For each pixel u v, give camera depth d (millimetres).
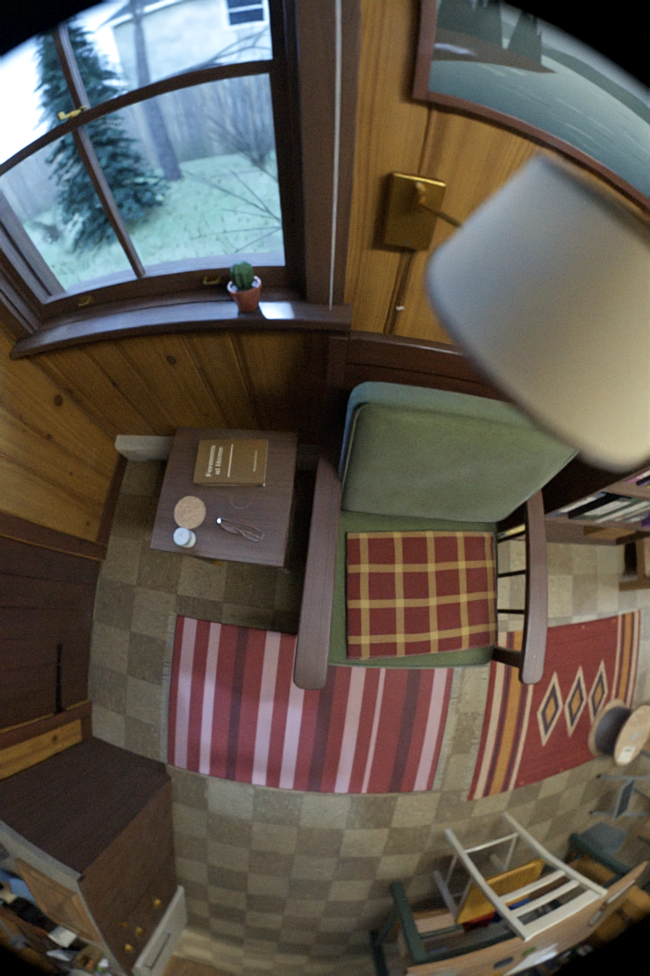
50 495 1037
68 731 999
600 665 1162
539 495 839
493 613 907
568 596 1303
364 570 956
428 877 848
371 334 650
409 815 1023
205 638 1317
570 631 1243
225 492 922
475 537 969
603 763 948
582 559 1353
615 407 121
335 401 833
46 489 1011
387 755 1136
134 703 1225
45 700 909
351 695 1232
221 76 166
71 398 1080
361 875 895
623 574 1305
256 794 1092
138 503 1512
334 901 821
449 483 774
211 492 923
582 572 1333
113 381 981
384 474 766
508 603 1319
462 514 891
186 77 155
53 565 1068
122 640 1317
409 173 312
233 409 1139
